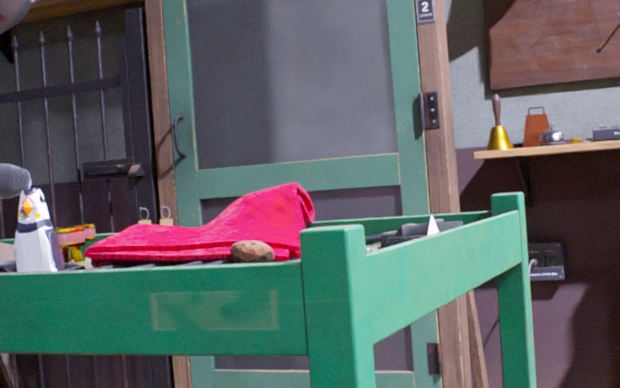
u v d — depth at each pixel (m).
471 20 3.130
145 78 3.038
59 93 3.172
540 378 3.089
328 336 0.448
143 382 3.676
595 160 2.992
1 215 3.291
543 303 3.075
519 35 3.050
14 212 3.881
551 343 3.071
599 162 2.988
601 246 2.997
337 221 0.912
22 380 3.907
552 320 3.066
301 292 0.453
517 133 3.090
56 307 0.509
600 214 2.994
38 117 3.820
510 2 3.056
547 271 3.028
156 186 3.060
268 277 0.460
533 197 3.073
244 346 0.466
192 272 0.476
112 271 0.494
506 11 3.063
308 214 0.907
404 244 0.524
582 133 3.010
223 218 0.843
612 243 2.983
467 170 3.153
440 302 0.582
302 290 0.453
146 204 3.052
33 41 3.814
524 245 0.836
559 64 3.006
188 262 0.809
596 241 3.002
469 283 0.651
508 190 3.104
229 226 0.818
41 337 0.514
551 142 2.840
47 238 0.624
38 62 3.809
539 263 3.036
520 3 3.044
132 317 0.491
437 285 0.578
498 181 3.115
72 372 3.805
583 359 3.033
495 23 3.078
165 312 0.483
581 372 3.037
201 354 0.476
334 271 0.445
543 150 2.823
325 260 0.447
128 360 3.698
